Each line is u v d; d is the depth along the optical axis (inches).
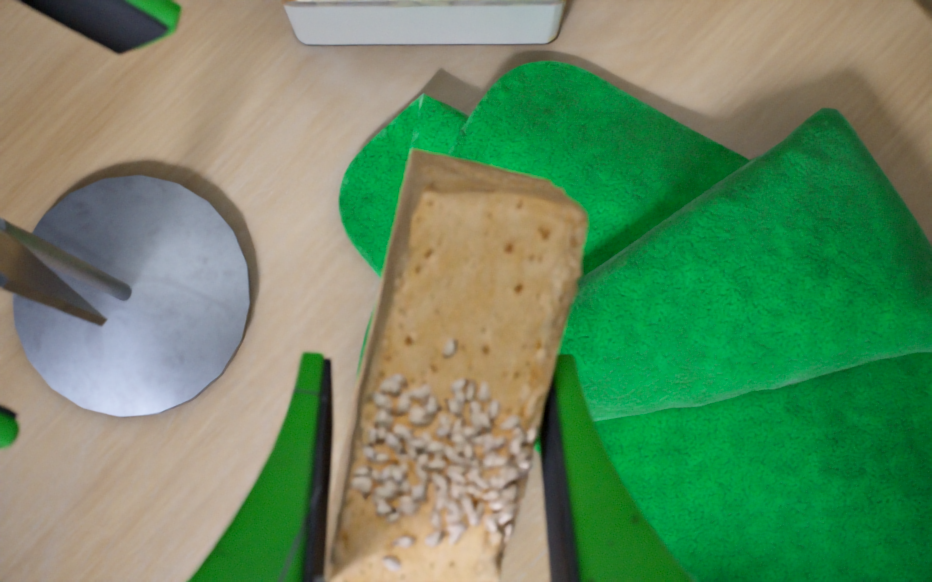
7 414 7.55
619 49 17.76
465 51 17.76
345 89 17.72
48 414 17.31
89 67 17.76
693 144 17.31
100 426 17.29
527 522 17.16
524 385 8.56
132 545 17.14
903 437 16.82
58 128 17.68
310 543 7.80
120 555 17.13
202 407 17.31
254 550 7.66
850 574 16.72
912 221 16.88
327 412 8.84
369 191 17.40
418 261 8.44
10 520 17.17
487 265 8.47
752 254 16.27
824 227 16.48
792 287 16.25
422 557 8.68
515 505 8.66
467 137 17.14
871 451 16.72
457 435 8.53
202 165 17.62
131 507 17.19
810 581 16.83
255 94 17.71
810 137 16.83
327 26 16.96
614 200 16.82
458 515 8.62
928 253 16.72
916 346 16.31
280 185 17.59
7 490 17.21
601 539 7.82
